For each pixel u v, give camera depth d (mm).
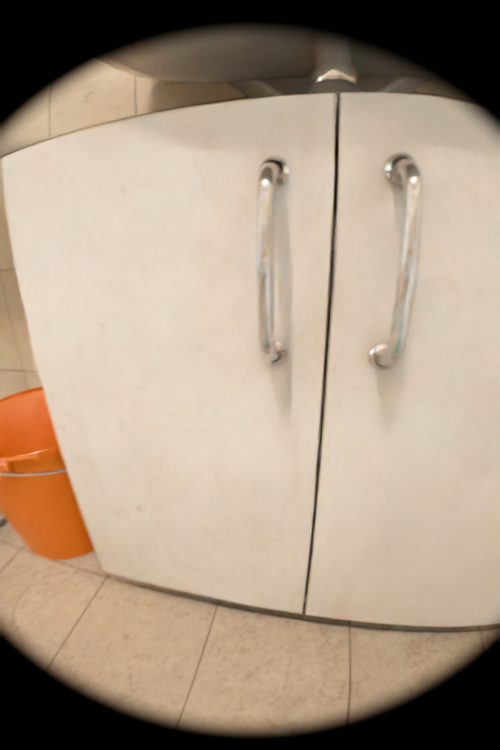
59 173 230
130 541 377
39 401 628
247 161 203
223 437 289
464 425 238
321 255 216
